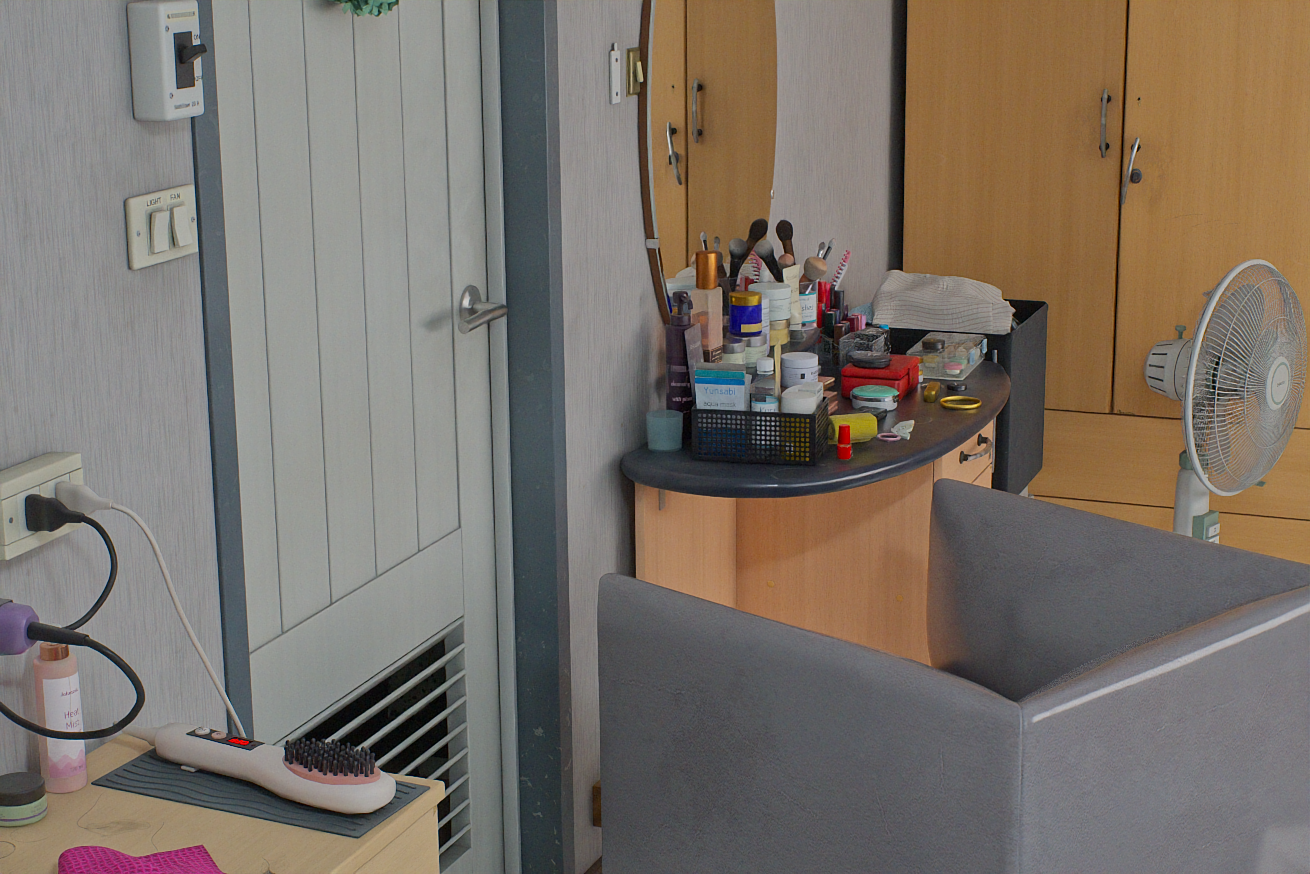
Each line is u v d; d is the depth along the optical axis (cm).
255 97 262.5
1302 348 447.2
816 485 334.7
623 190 343.9
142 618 232.7
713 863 280.1
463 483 320.8
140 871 190.3
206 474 241.8
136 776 216.0
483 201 319.4
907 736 251.8
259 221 266.0
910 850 254.0
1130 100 456.2
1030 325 425.9
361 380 291.6
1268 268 436.1
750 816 273.3
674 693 280.1
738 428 341.2
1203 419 442.4
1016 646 309.4
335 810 205.2
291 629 279.4
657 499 355.1
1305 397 456.9
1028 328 424.6
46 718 211.0
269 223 267.5
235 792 211.7
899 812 254.3
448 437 316.3
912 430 361.0
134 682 165.9
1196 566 294.8
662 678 281.4
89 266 219.4
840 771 260.4
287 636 278.4
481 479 326.2
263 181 265.5
